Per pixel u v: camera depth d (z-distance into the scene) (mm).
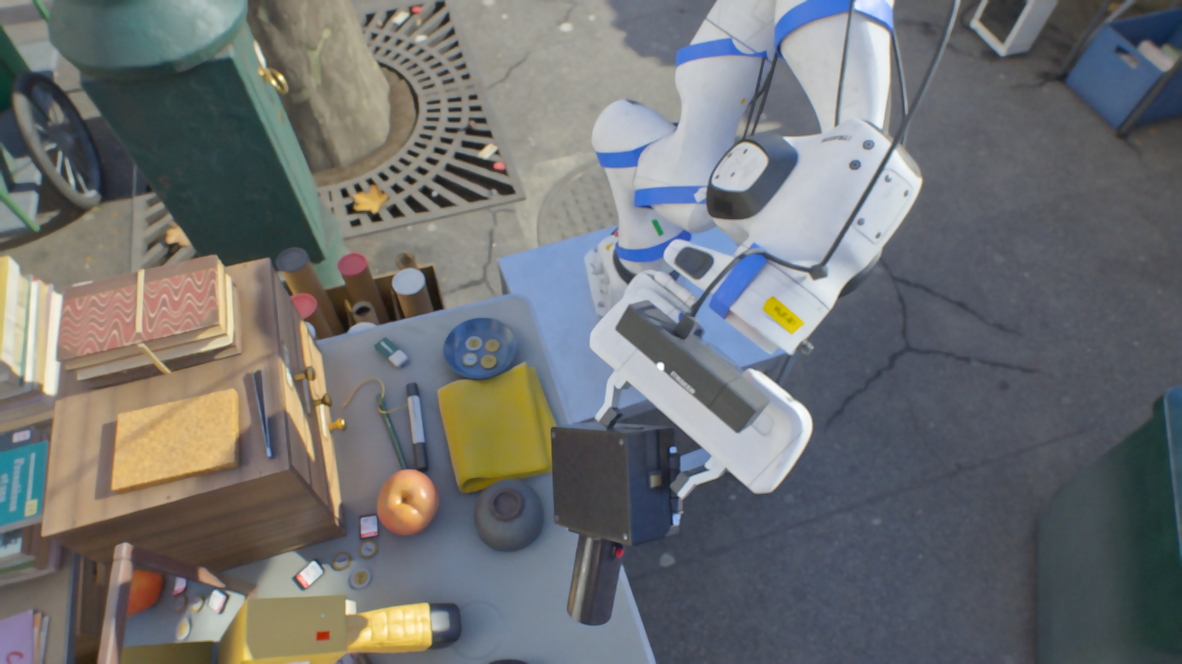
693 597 1572
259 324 828
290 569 890
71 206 2207
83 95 2498
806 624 1542
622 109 1023
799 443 532
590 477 617
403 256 1521
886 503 1693
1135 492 1289
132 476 712
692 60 931
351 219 2178
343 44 2107
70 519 700
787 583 1589
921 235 2159
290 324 902
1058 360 1916
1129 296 2036
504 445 966
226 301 795
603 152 1042
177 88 1252
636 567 1607
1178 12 2435
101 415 762
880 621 1546
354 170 2303
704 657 1504
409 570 890
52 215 2186
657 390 584
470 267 2082
